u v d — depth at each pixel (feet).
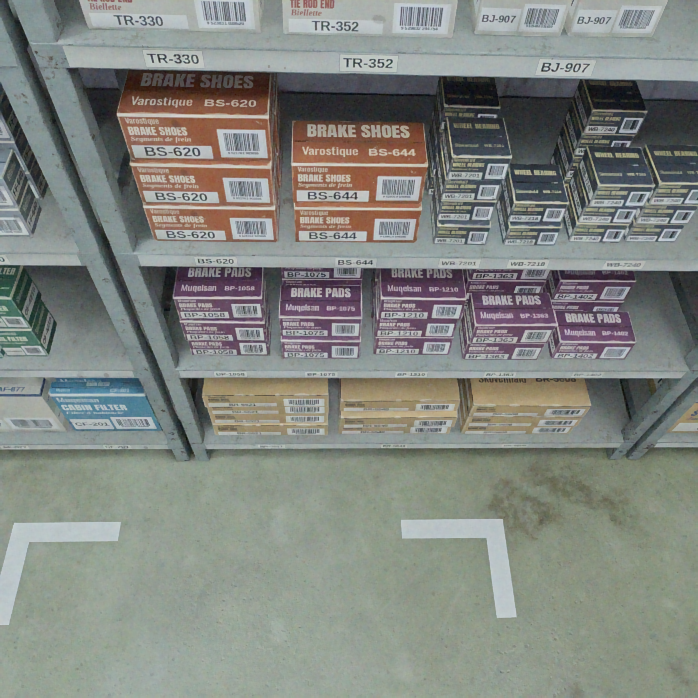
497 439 5.860
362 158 3.307
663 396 5.212
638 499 6.024
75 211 3.361
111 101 4.317
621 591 5.576
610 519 5.912
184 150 3.189
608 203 3.504
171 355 4.540
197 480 5.958
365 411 5.535
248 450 6.134
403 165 3.307
